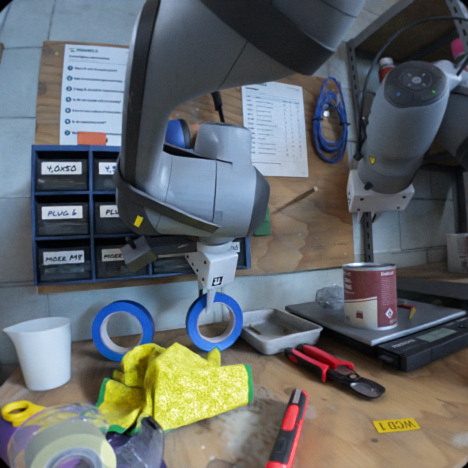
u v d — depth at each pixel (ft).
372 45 3.122
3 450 0.786
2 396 1.198
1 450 0.781
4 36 1.939
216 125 1.168
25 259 2.013
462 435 0.805
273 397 1.242
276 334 2.065
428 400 1.075
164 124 0.731
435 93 0.881
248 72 0.538
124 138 0.749
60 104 2.070
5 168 1.973
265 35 0.449
